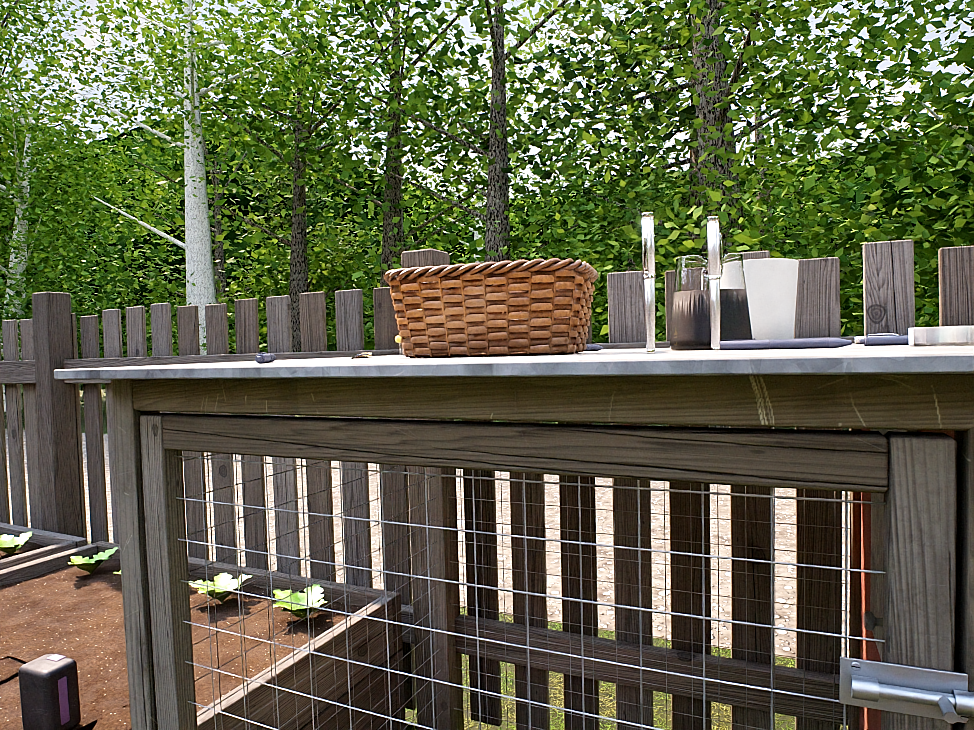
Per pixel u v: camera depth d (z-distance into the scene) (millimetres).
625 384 497
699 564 1345
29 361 2275
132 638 764
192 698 761
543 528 1498
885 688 421
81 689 1161
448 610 1448
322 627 1424
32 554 1881
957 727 423
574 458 521
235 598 1604
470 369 498
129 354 2093
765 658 1295
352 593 1544
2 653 1309
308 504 1790
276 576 1654
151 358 1990
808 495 1251
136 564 754
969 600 407
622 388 498
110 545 1953
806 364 398
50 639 1377
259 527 1873
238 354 1832
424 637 1539
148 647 758
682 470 484
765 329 942
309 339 1766
